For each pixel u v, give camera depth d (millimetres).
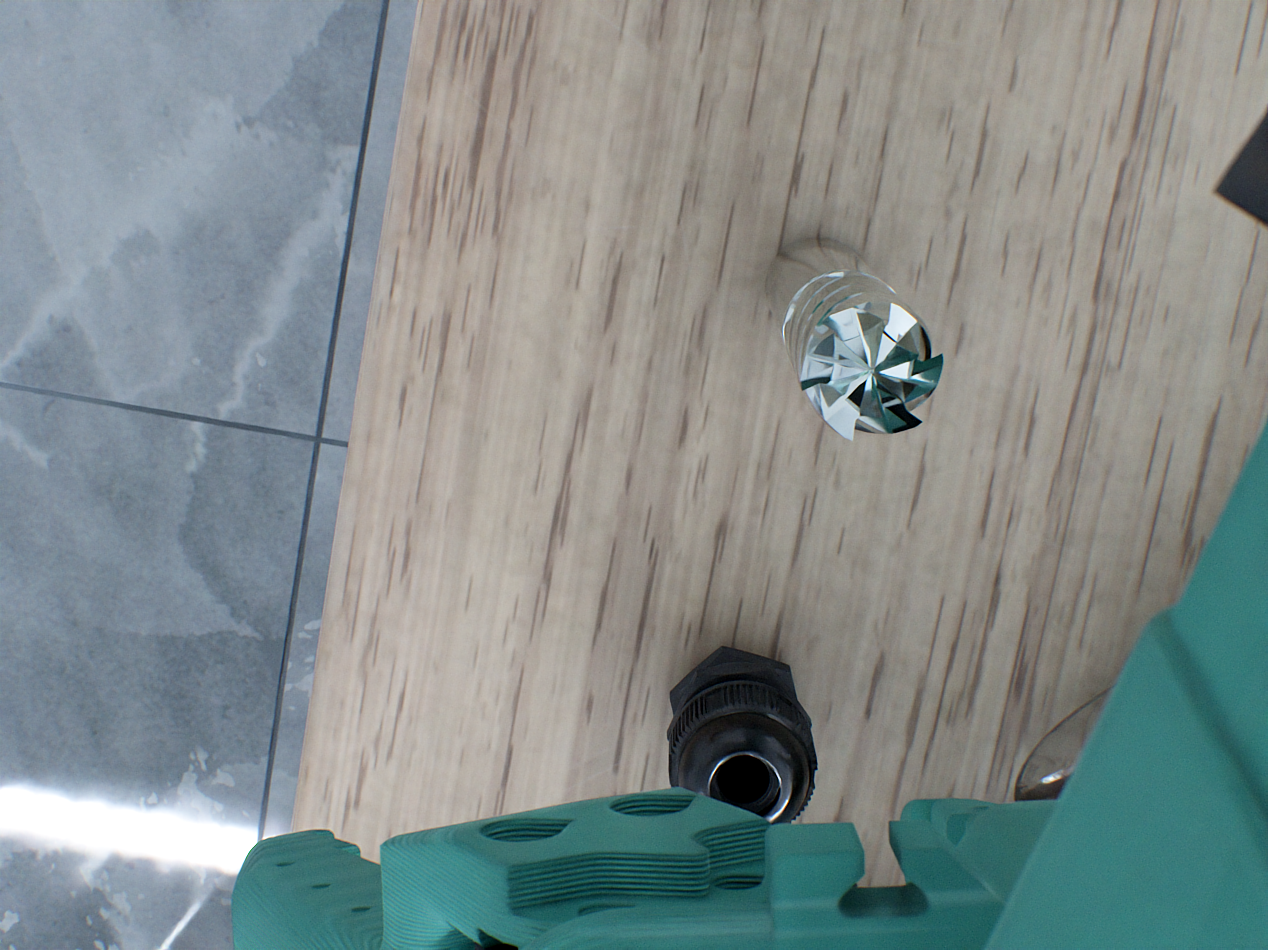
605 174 286
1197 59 281
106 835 1092
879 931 117
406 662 300
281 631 1068
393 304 290
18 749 1084
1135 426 291
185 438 1050
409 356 292
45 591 1067
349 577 298
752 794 270
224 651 1071
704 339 290
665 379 292
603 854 131
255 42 1011
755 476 294
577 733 302
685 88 284
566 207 287
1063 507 294
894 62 282
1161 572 295
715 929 118
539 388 292
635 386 292
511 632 299
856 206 286
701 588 297
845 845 118
